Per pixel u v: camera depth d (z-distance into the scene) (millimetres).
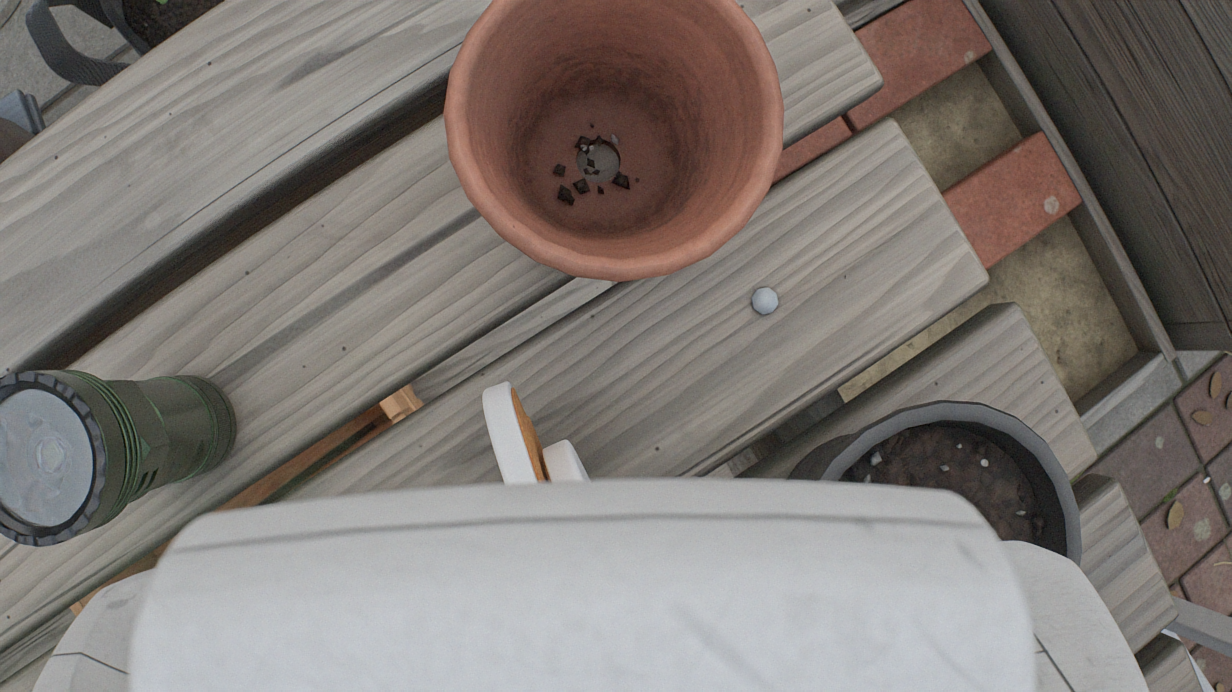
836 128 1017
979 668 62
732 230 218
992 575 64
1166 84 849
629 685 60
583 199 280
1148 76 868
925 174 295
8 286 270
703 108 253
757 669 60
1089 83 964
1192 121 843
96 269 273
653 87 268
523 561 63
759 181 219
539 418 285
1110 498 301
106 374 273
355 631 60
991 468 238
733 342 290
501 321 286
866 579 63
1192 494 1156
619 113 281
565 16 235
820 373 292
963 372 296
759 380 290
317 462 808
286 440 278
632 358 287
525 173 273
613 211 281
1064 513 231
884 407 294
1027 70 1058
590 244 240
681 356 288
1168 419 1152
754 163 222
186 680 60
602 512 68
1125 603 302
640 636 60
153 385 232
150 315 275
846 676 61
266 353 278
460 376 819
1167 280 1028
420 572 62
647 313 287
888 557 64
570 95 277
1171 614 303
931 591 63
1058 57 988
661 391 288
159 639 60
